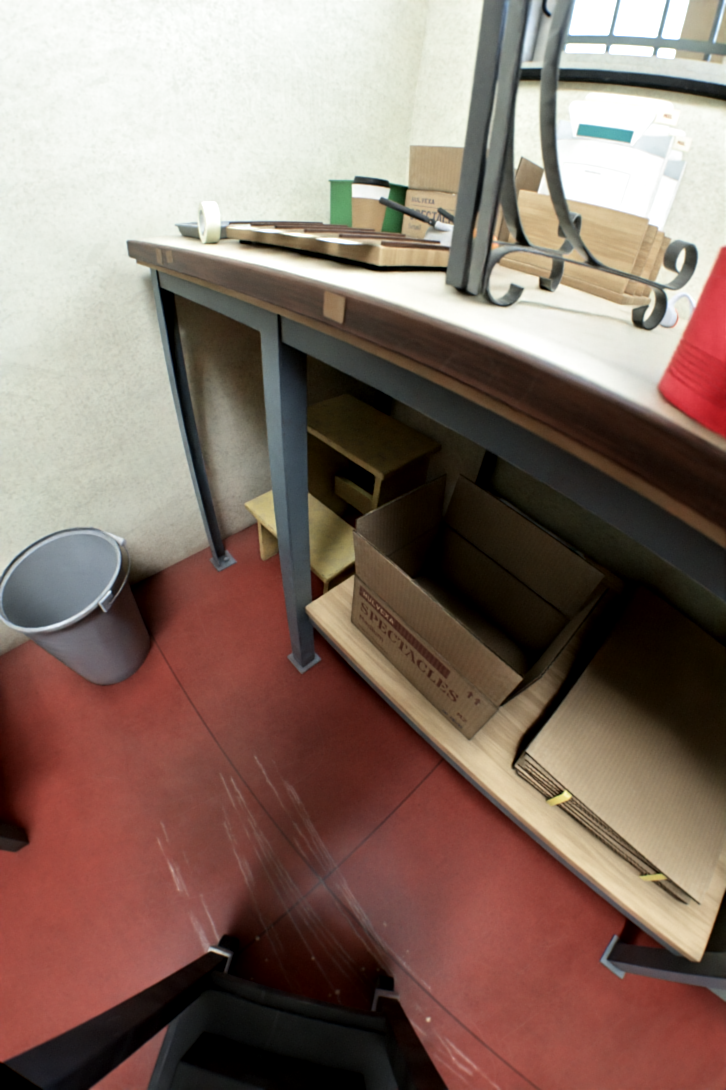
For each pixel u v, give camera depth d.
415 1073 0.202
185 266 0.402
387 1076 0.265
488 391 0.208
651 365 0.227
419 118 0.736
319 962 0.478
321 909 0.542
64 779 0.612
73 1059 0.111
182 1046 0.259
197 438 0.836
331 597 0.757
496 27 0.152
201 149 0.532
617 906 0.429
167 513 0.953
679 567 0.199
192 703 0.787
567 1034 0.398
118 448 0.764
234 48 0.444
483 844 0.650
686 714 0.563
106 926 0.452
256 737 0.758
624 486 0.206
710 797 0.459
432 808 0.696
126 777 0.647
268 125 0.575
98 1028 0.151
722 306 0.135
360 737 0.789
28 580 0.674
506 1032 0.407
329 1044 0.287
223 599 0.999
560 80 0.514
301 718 0.803
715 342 0.141
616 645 0.661
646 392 0.178
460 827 0.672
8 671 0.738
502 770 0.549
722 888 0.405
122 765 0.661
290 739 0.766
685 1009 0.403
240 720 0.779
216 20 0.395
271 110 0.558
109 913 0.468
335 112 0.633
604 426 0.170
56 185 0.421
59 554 0.729
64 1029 0.316
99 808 0.592
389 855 0.624
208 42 0.414
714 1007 0.395
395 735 0.801
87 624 0.617
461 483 0.677
